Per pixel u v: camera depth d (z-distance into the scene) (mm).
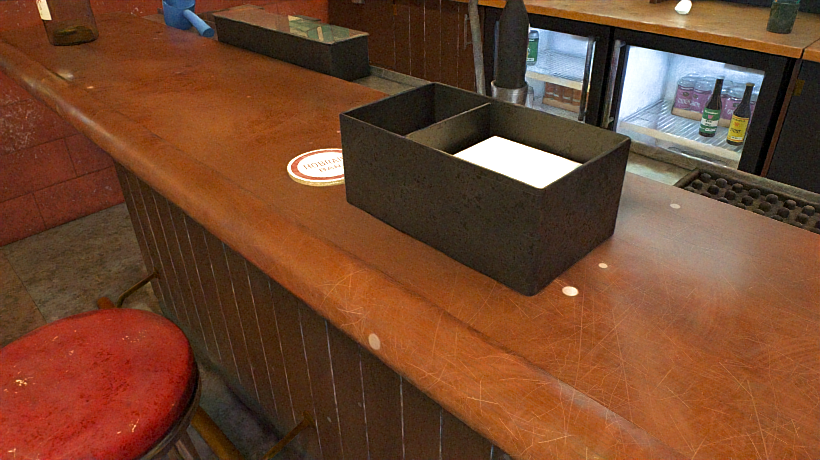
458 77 2794
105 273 2372
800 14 2124
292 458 1591
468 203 479
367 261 523
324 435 1338
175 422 832
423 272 506
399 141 513
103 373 847
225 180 623
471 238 493
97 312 977
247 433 1667
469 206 479
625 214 584
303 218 591
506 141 585
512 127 589
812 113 1772
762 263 505
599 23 2147
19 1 2282
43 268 2412
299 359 1267
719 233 549
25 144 2490
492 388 366
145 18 1649
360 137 553
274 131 798
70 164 2655
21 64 1077
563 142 551
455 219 498
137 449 774
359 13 3131
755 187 654
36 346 900
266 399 1556
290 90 952
